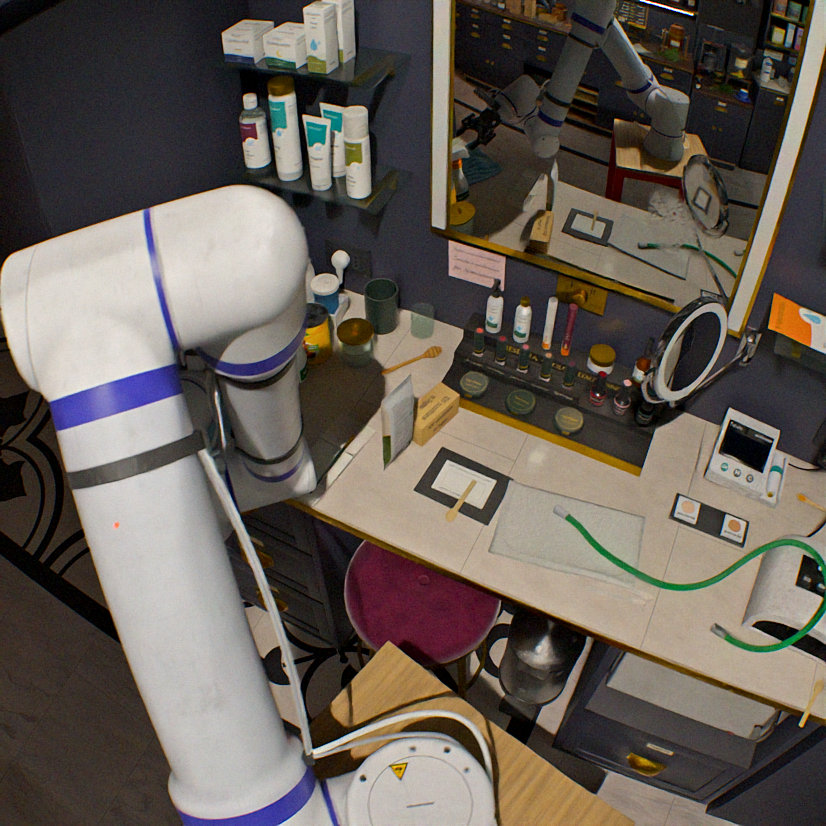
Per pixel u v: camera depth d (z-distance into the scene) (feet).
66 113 3.179
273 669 6.242
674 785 5.043
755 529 4.085
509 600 3.924
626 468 4.355
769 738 4.161
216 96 4.221
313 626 6.023
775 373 4.084
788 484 4.282
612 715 4.624
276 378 2.612
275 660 6.297
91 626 6.450
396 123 4.202
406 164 4.392
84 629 6.426
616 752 5.051
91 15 3.024
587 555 3.995
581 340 4.715
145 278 1.901
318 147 4.070
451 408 4.569
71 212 3.497
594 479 4.350
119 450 1.929
